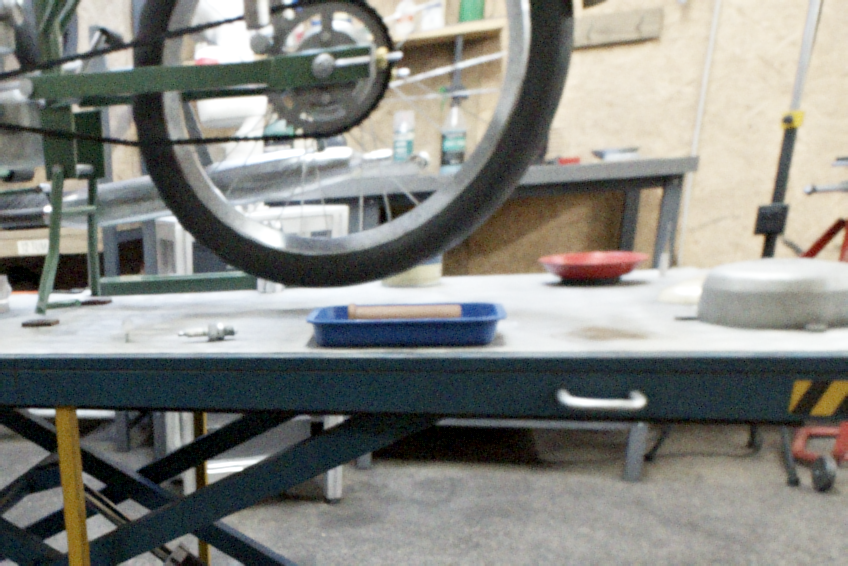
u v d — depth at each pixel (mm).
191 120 1264
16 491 1389
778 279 813
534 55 978
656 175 2147
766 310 822
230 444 1536
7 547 1279
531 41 977
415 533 2177
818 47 2373
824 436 2640
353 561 2046
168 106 1151
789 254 2554
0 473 2923
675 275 1237
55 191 1191
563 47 967
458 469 2614
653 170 2120
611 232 2700
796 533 2013
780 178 2211
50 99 1201
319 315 956
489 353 828
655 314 950
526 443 2807
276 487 1042
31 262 3466
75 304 1129
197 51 2849
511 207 2778
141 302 1403
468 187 1051
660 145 2578
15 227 2948
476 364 825
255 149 2190
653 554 1963
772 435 2701
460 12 2545
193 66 1054
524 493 2384
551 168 2197
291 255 1155
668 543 2012
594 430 2886
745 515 2132
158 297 1451
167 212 1331
